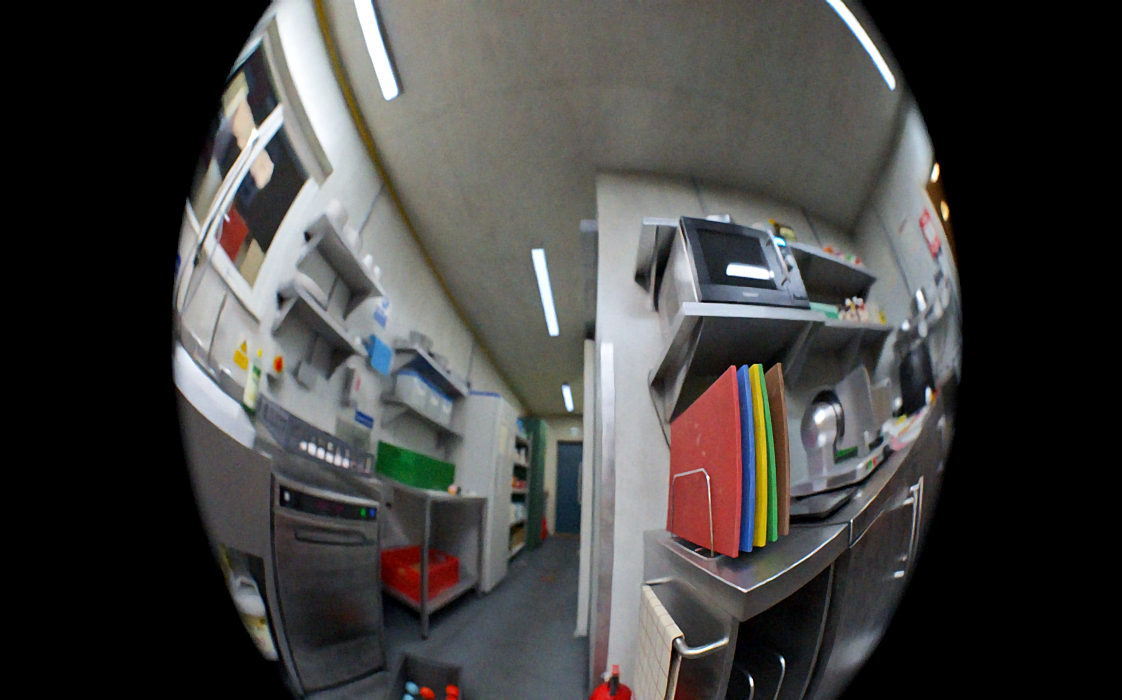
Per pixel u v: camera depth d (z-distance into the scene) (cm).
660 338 104.1
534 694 67.5
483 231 198.4
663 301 97.1
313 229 79.5
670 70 96.1
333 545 48.7
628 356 102.3
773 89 80.6
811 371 87.9
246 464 18.7
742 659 27.2
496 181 161.9
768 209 134.5
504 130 132.5
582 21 82.0
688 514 48.9
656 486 81.7
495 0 70.6
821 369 87.1
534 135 136.0
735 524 29.3
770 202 137.8
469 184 162.5
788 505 27.9
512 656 98.8
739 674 24.8
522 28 84.8
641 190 142.9
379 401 151.4
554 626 144.2
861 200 95.2
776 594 16.1
